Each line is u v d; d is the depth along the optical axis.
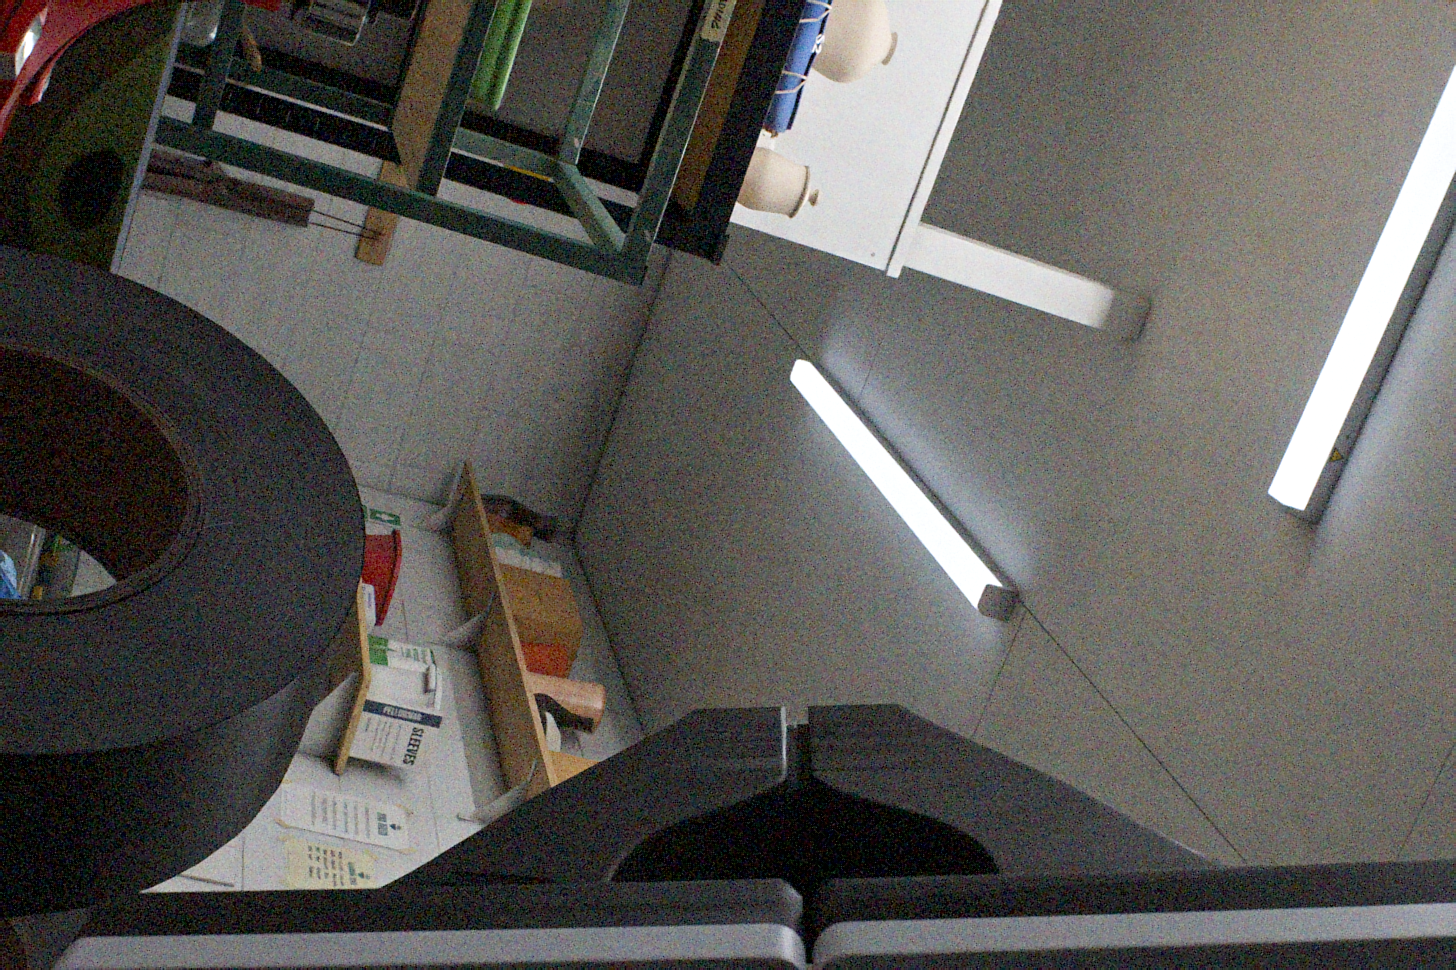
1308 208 3.041
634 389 6.720
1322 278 2.959
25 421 0.271
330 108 2.478
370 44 2.978
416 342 6.646
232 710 0.234
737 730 0.178
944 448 4.142
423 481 6.834
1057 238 3.869
